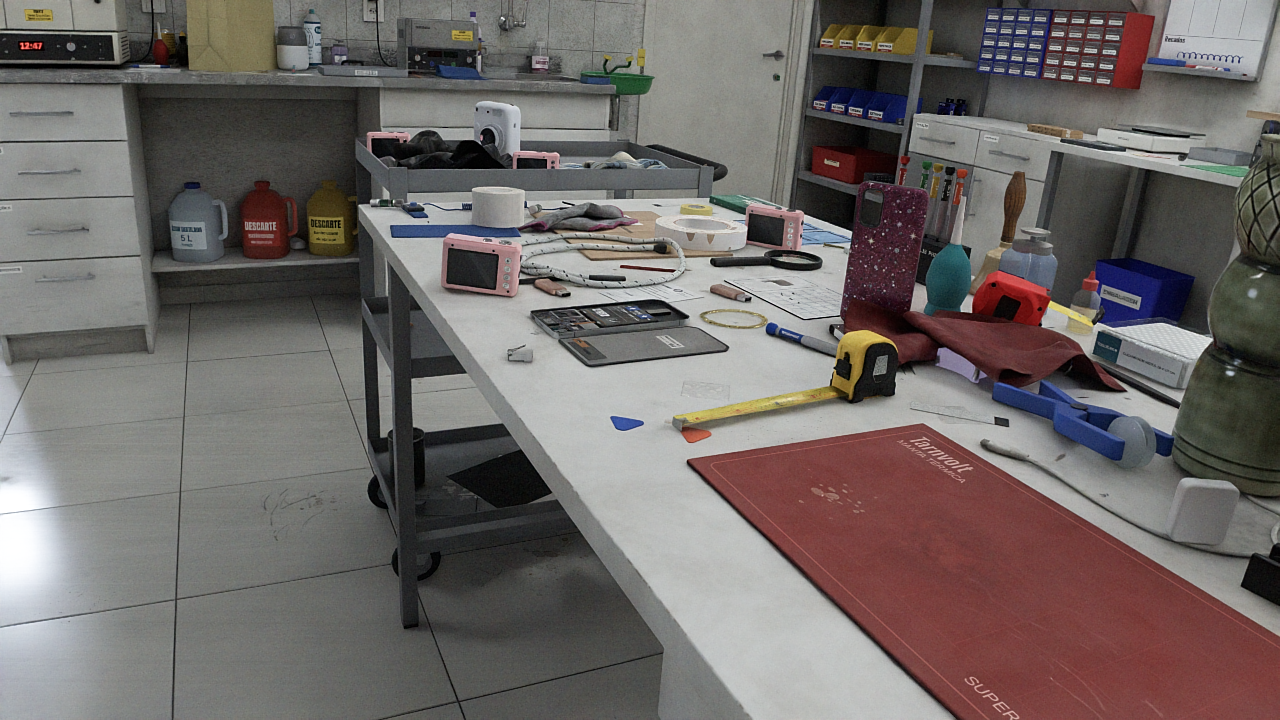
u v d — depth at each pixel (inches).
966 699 16.33
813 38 160.51
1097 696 16.56
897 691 16.66
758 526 21.85
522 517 67.95
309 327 127.35
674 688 22.54
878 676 17.04
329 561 73.49
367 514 80.89
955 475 25.13
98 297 108.12
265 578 70.58
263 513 79.70
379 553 75.15
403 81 113.64
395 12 131.52
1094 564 21.05
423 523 68.43
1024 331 36.12
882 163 159.83
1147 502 24.56
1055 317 41.96
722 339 35.53
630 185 65.76
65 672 58.58
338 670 61.25
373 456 78.14
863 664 17.36
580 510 22.96
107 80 99.79
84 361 109.91
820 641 17.96
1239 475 24.89
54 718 54.59
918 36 136.42
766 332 36.43
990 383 32.82
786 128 167.88
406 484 61.88
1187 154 109.86
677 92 158.05
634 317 36.59
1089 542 22.02
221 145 128.33
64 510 77.46
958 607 19.10
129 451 88.72
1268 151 23.52
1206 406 25.40
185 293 133.27
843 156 159.59
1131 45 116.49
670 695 22.80
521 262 42.72
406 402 59.77
